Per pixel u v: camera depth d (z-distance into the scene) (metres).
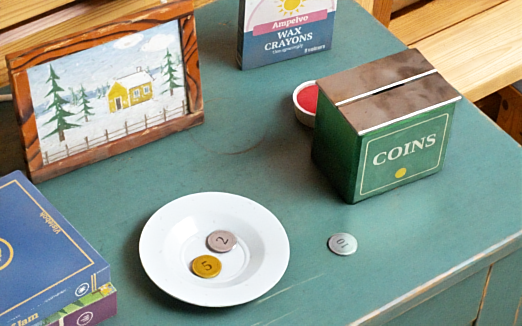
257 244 1.197
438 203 1.254
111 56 1.224
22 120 1.204
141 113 1.269
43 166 1.238
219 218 1.215
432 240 1.224
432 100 1.213
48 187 1.245
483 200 1.259
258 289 1.156
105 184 1.251
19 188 1.174
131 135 1.272
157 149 1.283
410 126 1.210
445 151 1.261
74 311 1.115
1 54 1.331
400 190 1.263
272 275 1.168
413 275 1.196
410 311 1.220
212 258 1.188
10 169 1.258
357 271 1.196
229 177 1.264
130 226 1.218
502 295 1.313
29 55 1.178
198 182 1.258
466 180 1.275
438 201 1.256
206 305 1.142
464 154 1.298
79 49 1.200
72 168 1.254
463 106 1.342
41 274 1.113
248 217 1.213
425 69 1.240
